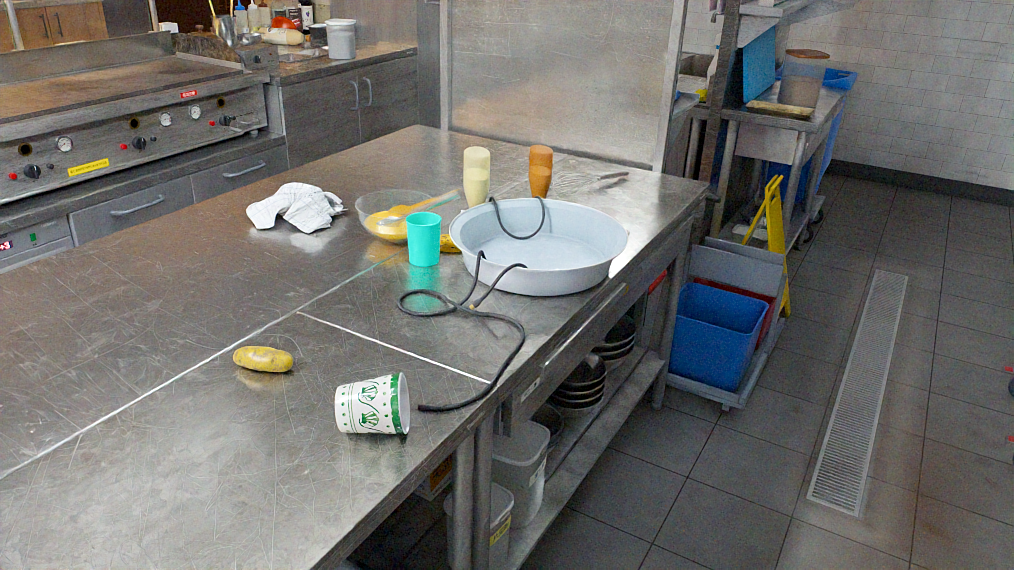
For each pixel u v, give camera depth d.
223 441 1.062
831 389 2.627
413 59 3.944
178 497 0.961
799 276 3.434
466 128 2.531
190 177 2.911
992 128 4.265
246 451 1.044
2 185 2.393
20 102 2.593
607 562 1.901
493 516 1.533
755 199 3.667
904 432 2.420
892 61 4.390
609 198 1.996
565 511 2.055
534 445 1.682
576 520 2.027
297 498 0.967
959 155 4.400
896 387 2.651
